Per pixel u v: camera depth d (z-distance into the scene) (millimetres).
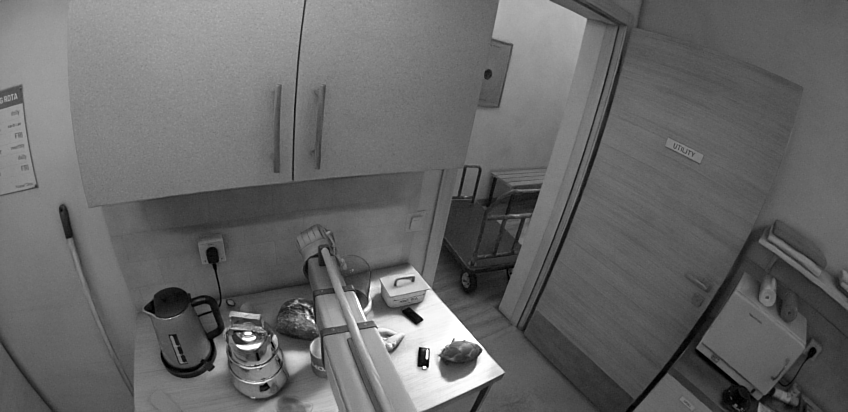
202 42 474
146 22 396
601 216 1815
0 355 498
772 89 937
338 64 633
